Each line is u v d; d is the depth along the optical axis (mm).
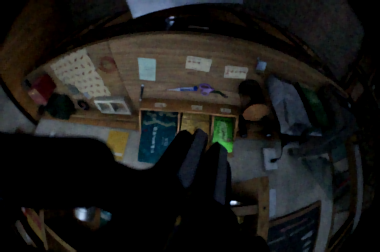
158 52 377
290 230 370
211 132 574
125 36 324
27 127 499
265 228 255
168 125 581
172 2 278
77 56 348
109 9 736
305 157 547
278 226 400
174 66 427
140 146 550
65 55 326
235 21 499
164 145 554
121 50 361
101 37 355
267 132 570
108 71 440
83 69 414
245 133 579
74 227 319
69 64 373
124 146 615
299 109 320
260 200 305
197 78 468
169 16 478
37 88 323
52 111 575
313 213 386
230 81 463
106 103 634
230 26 406
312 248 226
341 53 556
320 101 340
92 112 678
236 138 665
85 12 668
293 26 702
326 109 337
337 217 521
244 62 379
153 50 370
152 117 591
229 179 54
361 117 577
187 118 592
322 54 779
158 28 353
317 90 387
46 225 159
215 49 354
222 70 423
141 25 385
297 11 534
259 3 642
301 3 429
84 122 665
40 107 619
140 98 580
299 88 381
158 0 269
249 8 719
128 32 349
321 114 306
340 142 363
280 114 341
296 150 545
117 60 397
